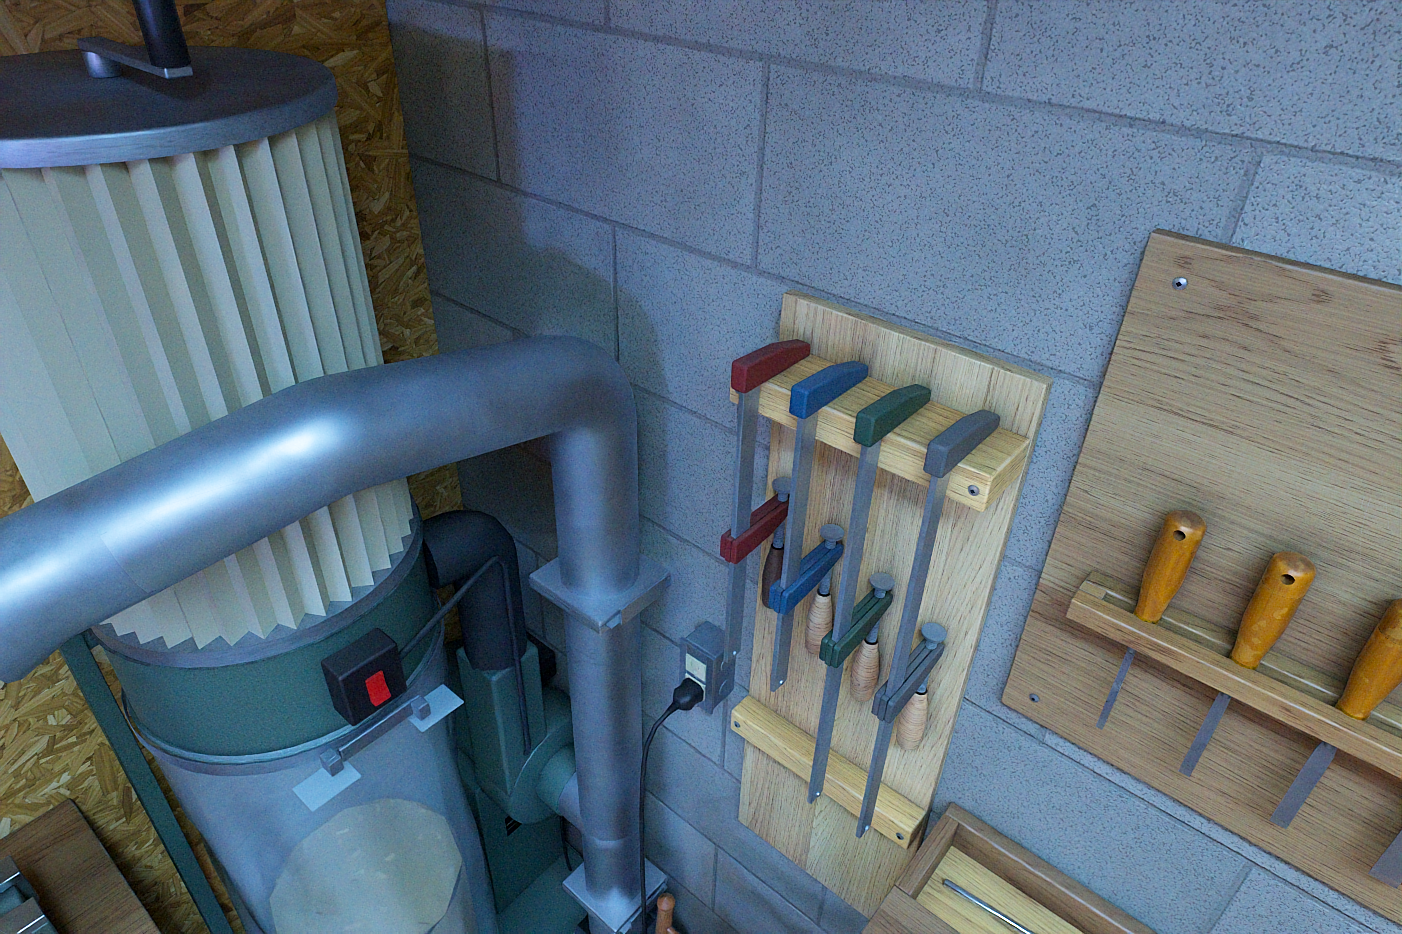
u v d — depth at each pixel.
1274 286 0.597
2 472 0.988
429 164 1.204
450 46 1.074
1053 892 0.967
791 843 1.285
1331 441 0.613
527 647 1.306
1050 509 0.800
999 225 0.722
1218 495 0.679
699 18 0.826
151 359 0.720
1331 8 0.533
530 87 1.013
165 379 0.725
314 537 0.883
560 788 1.412
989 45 0.669
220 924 1.330
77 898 1.079
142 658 0.878
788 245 0.868
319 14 1.062
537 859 1.791
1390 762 0.627
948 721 0.970
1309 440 0.622
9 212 0.639
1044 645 0.845
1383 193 0.553
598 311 1.100
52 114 0.640
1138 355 0.675
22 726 1.113
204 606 0.859
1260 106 0.576
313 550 0.883
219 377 0.738
